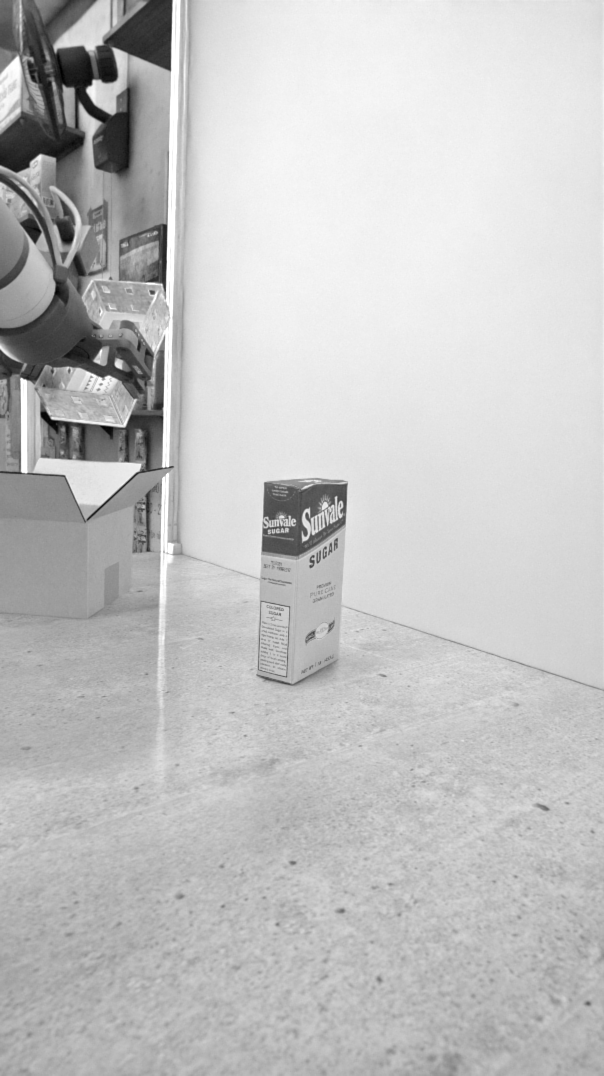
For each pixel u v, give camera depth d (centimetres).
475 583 73.9
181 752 47.4
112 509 82.0
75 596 77.6
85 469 95.6
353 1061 24.7
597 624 63.8
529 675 66.8
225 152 103.7
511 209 68.1
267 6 94.4
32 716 51.8
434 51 74.0
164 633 74.1
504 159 68.4
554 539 66.6
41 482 71.2
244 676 62.5
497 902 33.7
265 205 97.2
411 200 77.5
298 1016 26.5
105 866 34.8
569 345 64.3
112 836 37.4
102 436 274.2
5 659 63.6
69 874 34.1
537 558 68.1
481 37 69.5
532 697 61.1
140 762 45.7
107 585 83.7
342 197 85.6
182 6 107.7
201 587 96.0
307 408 92.9
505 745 51.1
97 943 29.7
